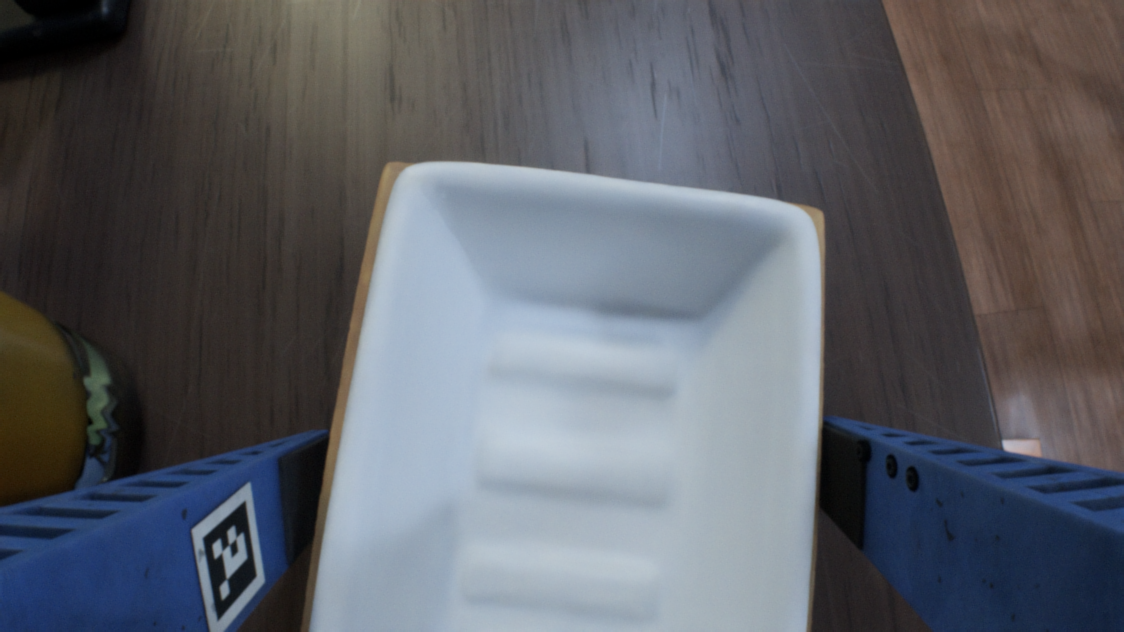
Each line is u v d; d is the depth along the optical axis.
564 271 0.144
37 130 0.186
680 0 0.197
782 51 0.193
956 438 0.166
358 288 0.137
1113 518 0.059
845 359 0.171
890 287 0.175
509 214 0.133
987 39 1.063
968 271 0.957
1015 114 1.026
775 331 0.127
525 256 0.142
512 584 0.133
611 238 0.135
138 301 0.173
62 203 0.180
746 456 0.126
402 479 0.125
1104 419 0.902
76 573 0.062
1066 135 1.019
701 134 0.186
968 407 0.168
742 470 0.126
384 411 0.120
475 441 0.143
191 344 0.170
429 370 0.133
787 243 0.128
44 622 0.057
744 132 0.186
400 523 0.124
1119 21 1.084
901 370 0.170
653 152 0.185
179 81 0.190
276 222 0.179
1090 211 0.985
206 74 0.191
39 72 0.192
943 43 1.058
